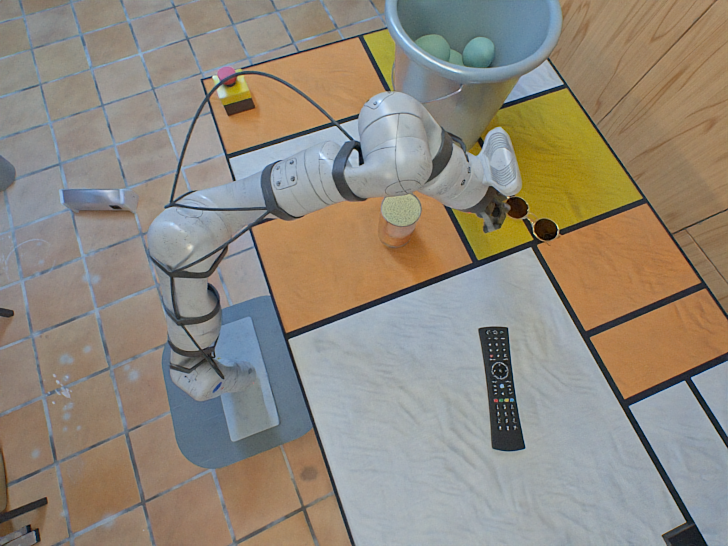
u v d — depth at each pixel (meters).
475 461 0.598
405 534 0.565
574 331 0.665
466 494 0.583
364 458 0.596
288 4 1.903
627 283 0.695
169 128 1.658
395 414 0.618
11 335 1.368
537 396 0.630
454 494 0.583
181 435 1.001
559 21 0.529
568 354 0.653
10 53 1.775
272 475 1.240
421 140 0.331
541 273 0.698
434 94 0.576
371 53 0.857
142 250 1.478
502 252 0.710
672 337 0.665
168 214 0.435
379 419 0.615
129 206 1.484
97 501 1.209
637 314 0.677
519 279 0.694
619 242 0.720
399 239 0.661
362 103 0.813
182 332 0.576
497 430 0.592
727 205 0.829
